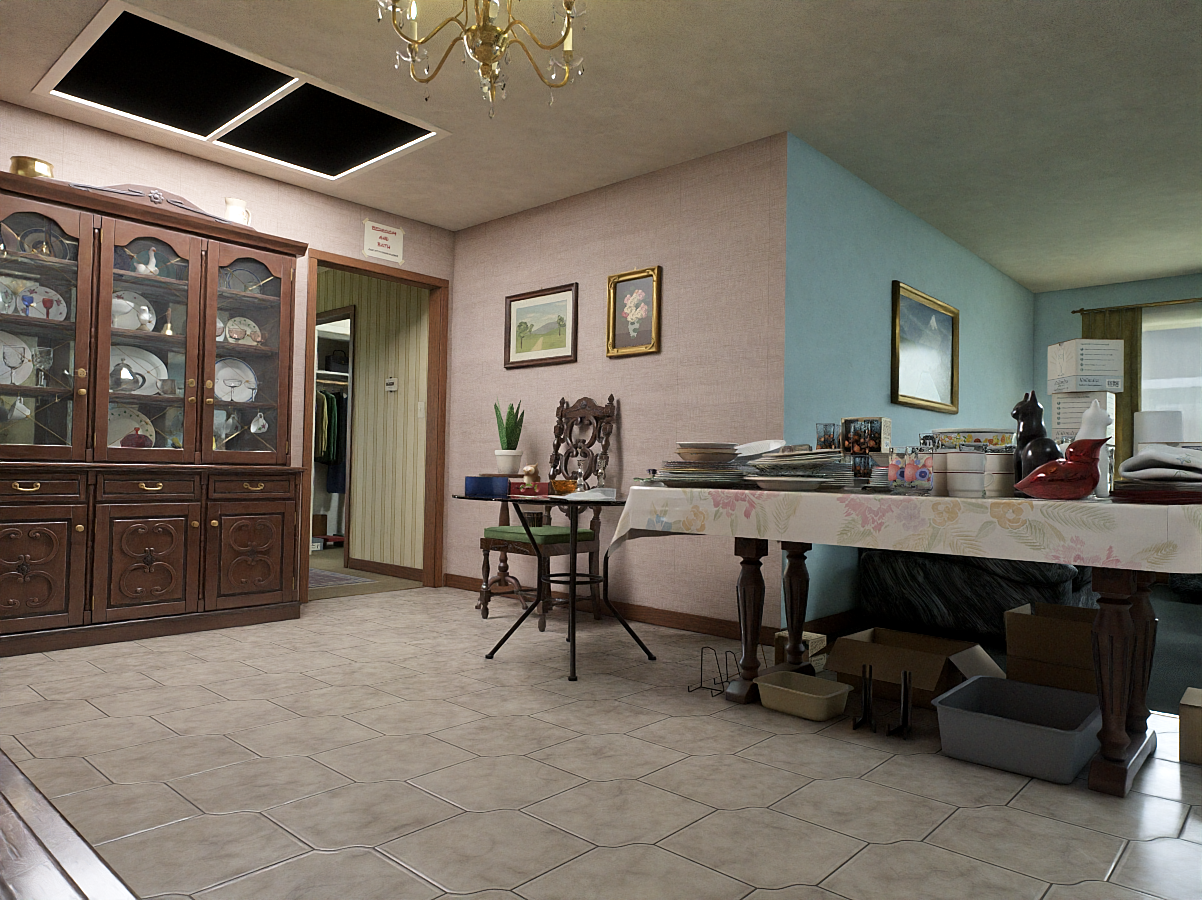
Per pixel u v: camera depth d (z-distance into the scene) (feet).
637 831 5.903
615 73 10.713
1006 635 8.876
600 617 14.212
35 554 10.967
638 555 14.147
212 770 6.916
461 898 4.940
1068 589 11.841
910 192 15.003
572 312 15.356
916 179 14.339
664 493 8.799
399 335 19.399
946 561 12.750
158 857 5.379
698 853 5.581
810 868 5.399
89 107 11.976
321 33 9.858
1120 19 9.233
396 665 10.676
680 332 13.669
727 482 8.785
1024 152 13.059
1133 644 6.906
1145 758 7.432
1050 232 17.282
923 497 6.921
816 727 8.402
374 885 5.073
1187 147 12.741
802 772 7.130
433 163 14.017
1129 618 6.927
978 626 12.358
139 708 8.610
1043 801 6.591
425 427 18.565
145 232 12.221
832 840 5.817
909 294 15.821
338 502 26.974
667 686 9.891
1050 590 11.716
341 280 21.322
